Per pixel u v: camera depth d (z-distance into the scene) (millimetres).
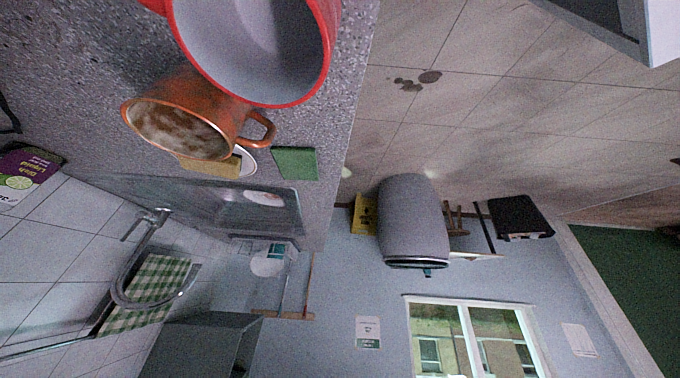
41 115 276
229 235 967
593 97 959
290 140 288
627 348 1651
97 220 530
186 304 951
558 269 2125
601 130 1141
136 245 584
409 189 1560
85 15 161
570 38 749
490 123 1150
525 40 764
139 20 161
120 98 238
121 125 284
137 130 174
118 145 331
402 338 1705
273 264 1211
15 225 391
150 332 759
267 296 1833
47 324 459
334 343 1661
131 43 179
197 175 414
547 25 718
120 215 588
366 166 1659
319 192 451
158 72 203
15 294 403
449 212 2119
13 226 388
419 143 1350
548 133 1189
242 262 1595
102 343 587
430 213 1434
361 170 1723
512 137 1239
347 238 2199
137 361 719
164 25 164
